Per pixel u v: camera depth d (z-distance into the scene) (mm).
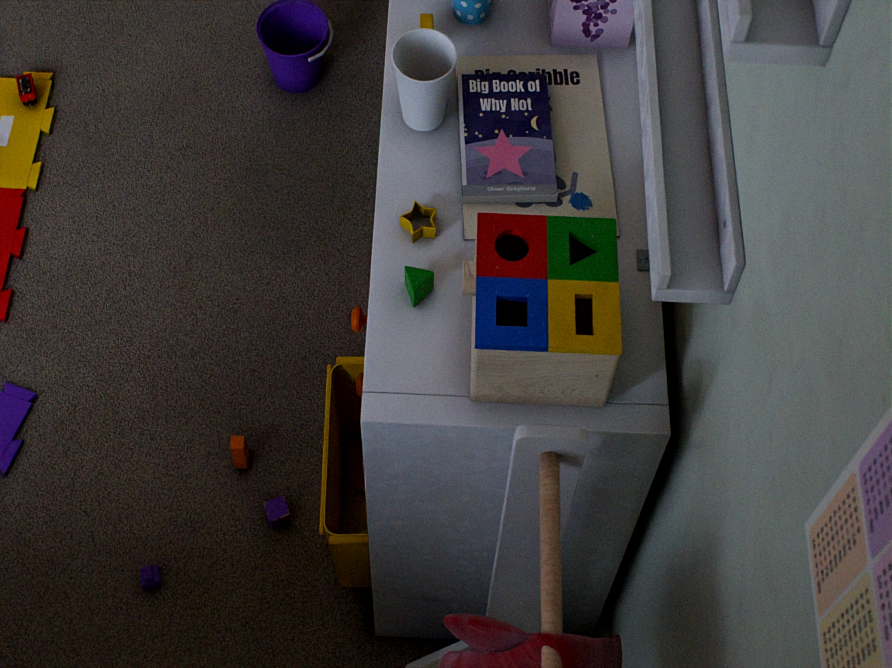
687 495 1459
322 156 2621
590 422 1467
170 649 2099
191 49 2756
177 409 2320
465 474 1571
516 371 1411
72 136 2627
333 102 2694
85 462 2262
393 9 1782
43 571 2159
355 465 2211
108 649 2095
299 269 2480
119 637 2106
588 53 1752
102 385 2340
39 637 2102
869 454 854
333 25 2804
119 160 2600
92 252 2486
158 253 2489
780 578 1063
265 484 2251
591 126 1682
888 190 840
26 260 2472
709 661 1316
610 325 1380
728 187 1266
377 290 1548
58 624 2114
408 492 1623
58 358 2365
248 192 2570
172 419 2310
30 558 2170
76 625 2114
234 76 2722
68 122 2645
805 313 1019
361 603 2148
